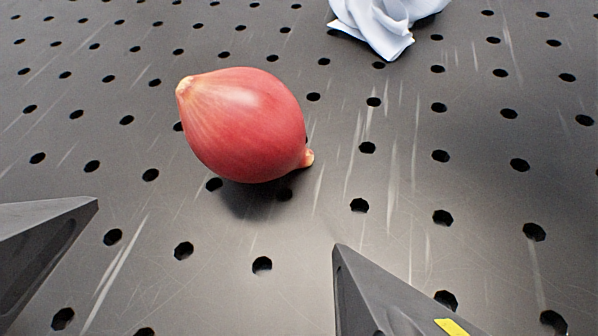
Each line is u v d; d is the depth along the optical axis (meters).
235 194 0.220
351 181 0.219
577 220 0.190
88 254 0.201
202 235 0.203
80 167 0.245
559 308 0.163
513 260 0.179
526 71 0.272
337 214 0.204
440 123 0.244
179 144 0.252
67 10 0.407
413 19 0.313
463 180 0.212
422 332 0.072
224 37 0.341
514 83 0.264
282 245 0.195
